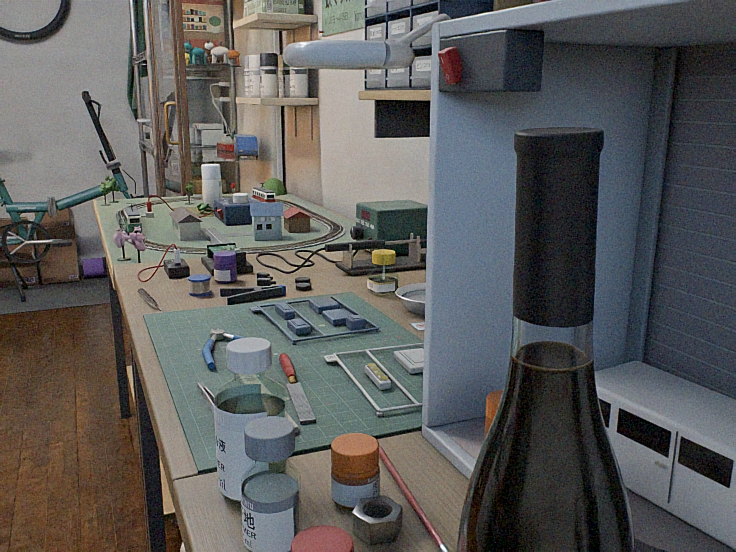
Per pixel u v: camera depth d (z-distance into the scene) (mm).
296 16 1872
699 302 587
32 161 3738
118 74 3805
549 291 237
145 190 3278
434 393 584
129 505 1750
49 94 3696
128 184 3959
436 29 513
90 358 2722
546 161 227
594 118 583
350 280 1109
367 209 1275
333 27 1789
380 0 1260
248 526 433
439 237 551
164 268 1157
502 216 570
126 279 1107
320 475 539
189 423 617
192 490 518
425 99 1061
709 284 576
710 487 415
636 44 557
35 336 2966
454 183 544
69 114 3756
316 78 1953
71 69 3709
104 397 2373
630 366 517
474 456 544
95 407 2297
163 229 1627
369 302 991
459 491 518
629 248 633
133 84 3797
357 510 466
